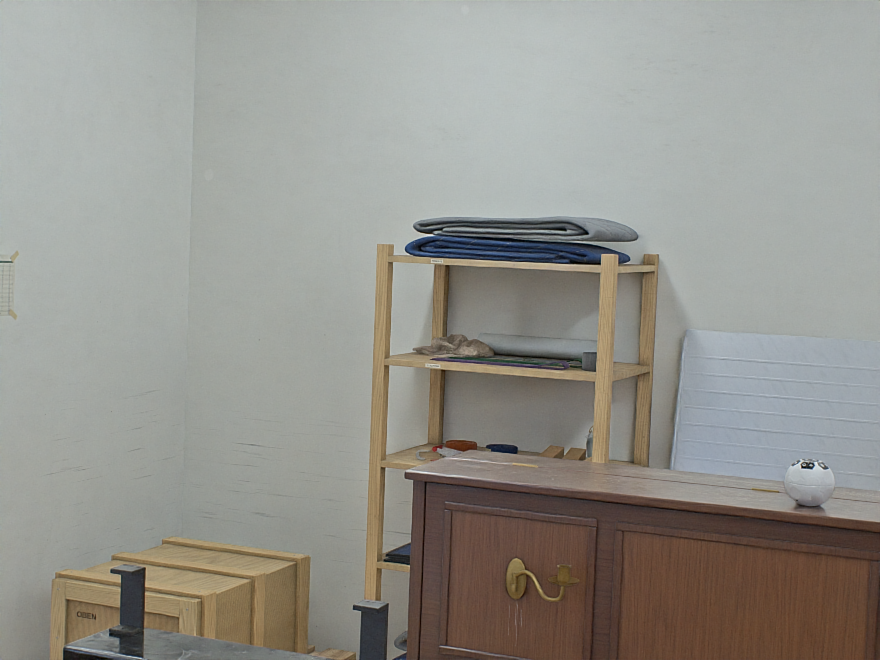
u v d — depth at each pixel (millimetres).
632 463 5523
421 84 5827
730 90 5361
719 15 5364
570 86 5592
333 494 6062
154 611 5091
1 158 5164
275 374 6140
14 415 5312
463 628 3354
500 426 5765
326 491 6073
